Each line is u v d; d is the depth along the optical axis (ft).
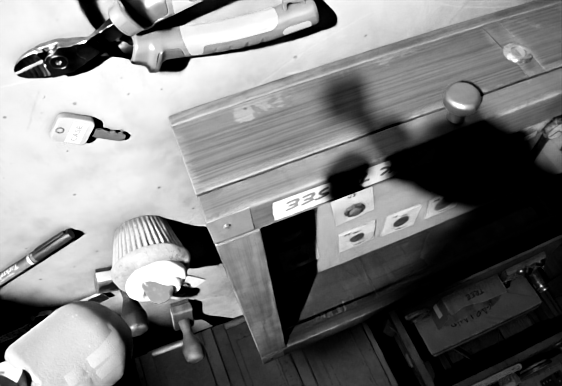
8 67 0.985
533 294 7.807
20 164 1.206
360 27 1.277
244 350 6.538
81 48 0.974
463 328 7.600
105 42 0.984
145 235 1.514
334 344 6.534
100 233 1.563
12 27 0.920
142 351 2.453
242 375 6.368
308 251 2.115
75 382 0.317
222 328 6.705
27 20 0.922
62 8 0.932
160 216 1.614
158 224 1.573
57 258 1.581
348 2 1.194
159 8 0.937
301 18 1.056
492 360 8.062
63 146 1.217
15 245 1.447
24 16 0.913
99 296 1.835
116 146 1.289
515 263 7.263
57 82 1.063
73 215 1.442
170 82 1.188
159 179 1.463
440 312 7.195
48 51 0.966
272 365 6.422
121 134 1.241
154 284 1.491
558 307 8.064
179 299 2.161
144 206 1.539
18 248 1.463
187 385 6.322
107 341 0.335
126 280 1.507
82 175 1.325
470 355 8.126
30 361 0.311
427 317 7.730
